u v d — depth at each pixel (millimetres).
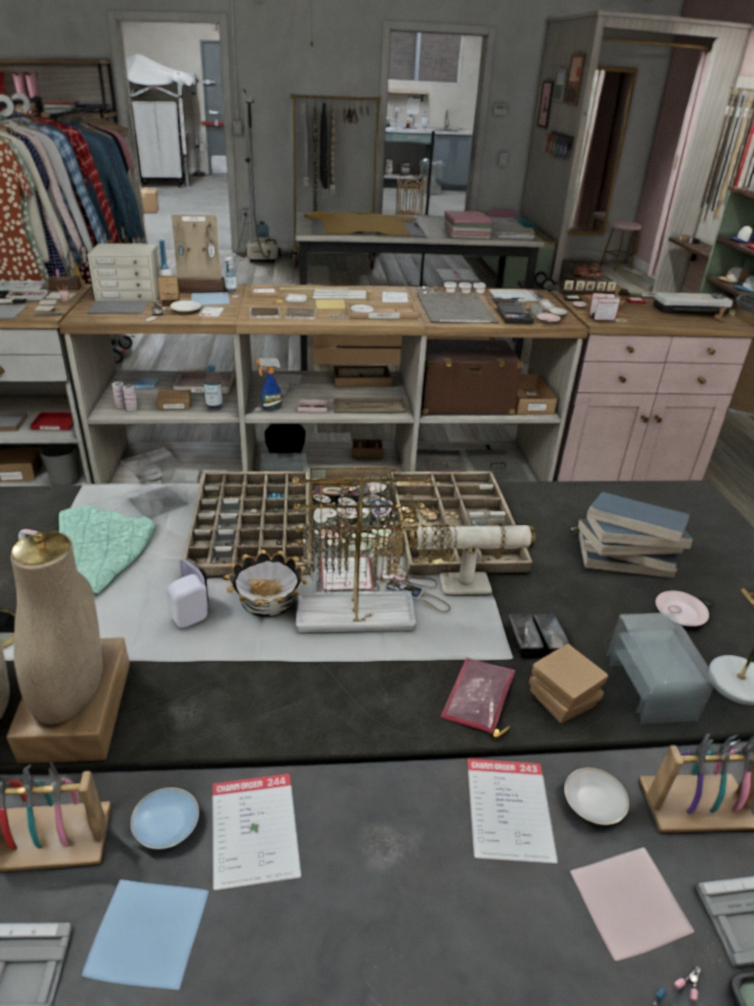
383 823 889
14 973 713
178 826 869
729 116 5470
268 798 912
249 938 762
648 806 921
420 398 2761
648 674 1129
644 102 6619
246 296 2818
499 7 6092
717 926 783
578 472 3061
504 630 1207
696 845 874
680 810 906
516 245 4058
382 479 1033
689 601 1275
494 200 7044
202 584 1156
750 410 4167
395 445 3413
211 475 1564
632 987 730
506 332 2622
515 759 980
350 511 1469
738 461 3672
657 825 892
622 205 7163
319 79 6313
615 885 827
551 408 2878
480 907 801
